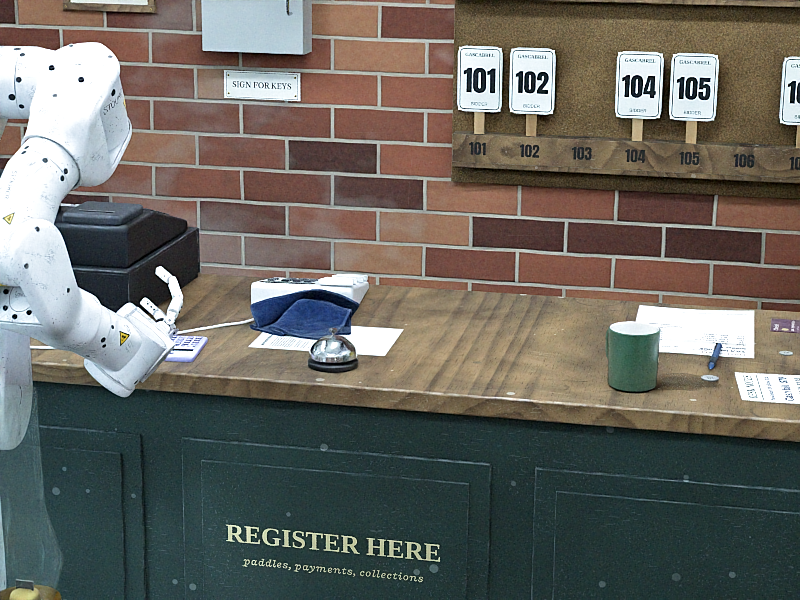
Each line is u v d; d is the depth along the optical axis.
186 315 3.108
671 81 4.047
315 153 4.337
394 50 4.228
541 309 3.175
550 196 4.235
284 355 2.871
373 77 4.256
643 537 2.693
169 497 2.865
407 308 3.171
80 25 4.386
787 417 2.587
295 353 2.883
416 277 4.361
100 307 2.341
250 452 2.806
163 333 2.536
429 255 4.339
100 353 2.371
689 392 2.700
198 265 3.361
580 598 2.741
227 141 4.379
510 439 2.710
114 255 3.007
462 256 4.321
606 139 4.123
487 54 4.122
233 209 4.422
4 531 2.938
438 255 4.334
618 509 2.690
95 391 2.846
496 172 4.236
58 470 2.886
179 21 4.327
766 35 4.017
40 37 4.418
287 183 4.373
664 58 4.080
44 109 2.281
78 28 4.390
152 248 3.121
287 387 2.737
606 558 2.715
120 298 3.003
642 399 2.663
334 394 2.723
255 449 2.803
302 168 4.354
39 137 2.273
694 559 2.684
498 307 3.185
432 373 2.782
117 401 2.842
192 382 2.771
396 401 2.703
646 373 2.686
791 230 4.129
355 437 2.766
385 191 4.322
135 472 2.861
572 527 2.714
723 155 4.060
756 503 2.644
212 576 2.874
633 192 4.188
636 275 4.238
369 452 2.768
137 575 2.908
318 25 4.253
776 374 2.796
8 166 2.256
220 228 4.442
